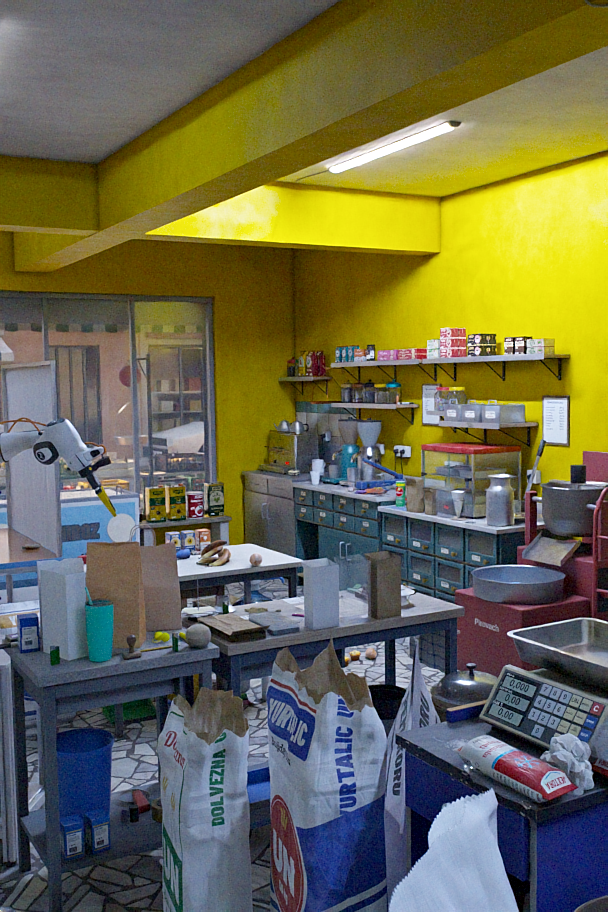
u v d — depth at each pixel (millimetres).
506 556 5710
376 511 6801
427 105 3182
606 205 5592
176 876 2594
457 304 6832
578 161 5763
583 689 2304
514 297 6313
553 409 6039
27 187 5511
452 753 2247
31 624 3146
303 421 8872
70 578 3043
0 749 3348
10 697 3357
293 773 2392
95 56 3830
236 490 8746
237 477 8743
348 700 2593
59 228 5619
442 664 3848
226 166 4155
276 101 3733
